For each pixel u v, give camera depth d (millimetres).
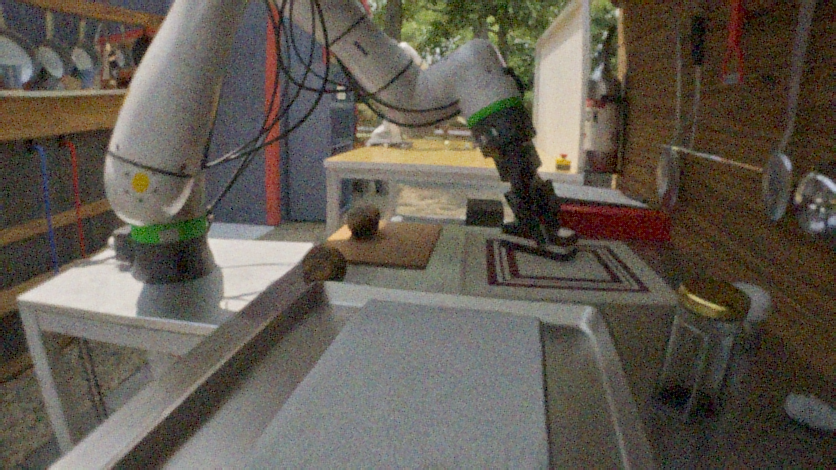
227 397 350
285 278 626
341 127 5273
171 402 336
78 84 4480
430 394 358
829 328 385
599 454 292
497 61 739
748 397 339
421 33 35640
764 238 530
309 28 732
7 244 1638
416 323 482
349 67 784
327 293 549
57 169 1905
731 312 287
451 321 488
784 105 476
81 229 2006
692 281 338
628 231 931
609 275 668
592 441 308
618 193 1141
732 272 623
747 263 576
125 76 5267
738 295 307
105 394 1685
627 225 929
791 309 452
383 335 453
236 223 4644
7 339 1646
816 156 418
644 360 423
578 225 947
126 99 492
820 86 411
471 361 409
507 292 599
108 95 2150
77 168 2048
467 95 744
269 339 432
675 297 580
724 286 327
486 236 866
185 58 486
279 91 4344
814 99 420
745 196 590
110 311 575
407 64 781
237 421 322
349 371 386
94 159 2172
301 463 272
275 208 4506
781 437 283
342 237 819
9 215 1639
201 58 497
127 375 1857
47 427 1416
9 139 1563
